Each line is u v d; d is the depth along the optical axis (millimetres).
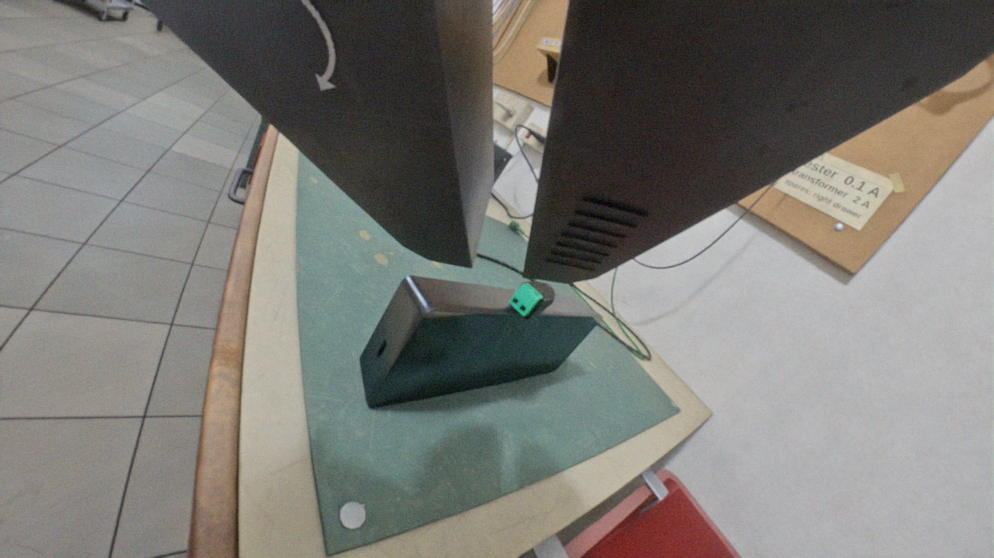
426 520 107
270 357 125
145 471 574
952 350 258
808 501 316
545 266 64
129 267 901
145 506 531
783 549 319
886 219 309
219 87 2650
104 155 1171
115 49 1982
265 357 123
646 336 516
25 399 514
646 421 274
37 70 1267
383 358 128
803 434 338
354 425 122
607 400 266
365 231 261
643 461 223
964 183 270
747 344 409
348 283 194
